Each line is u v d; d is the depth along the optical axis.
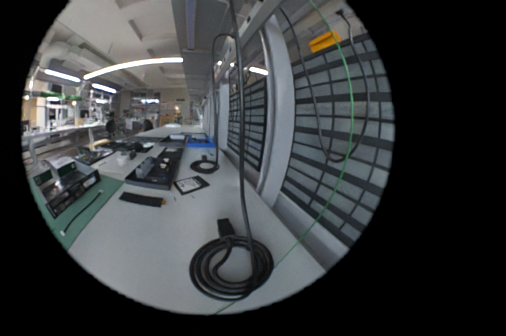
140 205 0.182
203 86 1.710
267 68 0.234
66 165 0.132
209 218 0.179
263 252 0.077
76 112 1.477
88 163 0.255
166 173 0.357
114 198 0.169
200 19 0.394
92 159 0.286
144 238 0.099
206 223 0.164
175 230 0.137
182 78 7.377
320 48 0.110
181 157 0.549
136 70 4.562
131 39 2.113
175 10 0.307
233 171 0.413
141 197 0.209
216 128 0.292
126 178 0.257
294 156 0.222
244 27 0.234
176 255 0.081
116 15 0.906
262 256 0.067
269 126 0.247
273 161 0.224
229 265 0.065
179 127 2.221
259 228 0.136
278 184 0.237
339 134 0.096
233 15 0.102
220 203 0.230
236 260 0.073
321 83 0.133
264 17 0.158
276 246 0.080
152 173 0.344
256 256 0.070
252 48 0.627
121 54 2.748
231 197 0.253
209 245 0.107
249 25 0.208
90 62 1.814
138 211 0.161
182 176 0.359
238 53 0.116
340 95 0.087
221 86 0.765
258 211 0.187
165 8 1.286
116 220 0.110
